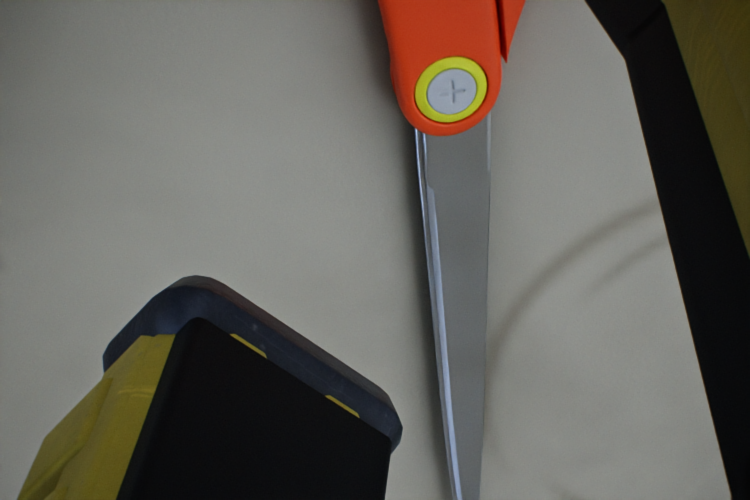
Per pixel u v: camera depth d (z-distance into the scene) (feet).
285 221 0.522
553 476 0.677
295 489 0.256
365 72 0.479
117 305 0.538
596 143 0.523
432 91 0.460
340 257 0.541
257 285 0.544
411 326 0.578
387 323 0.574
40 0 0.436
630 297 0.591
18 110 0.464
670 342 0.618
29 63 0.451
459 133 0.484
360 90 0.484
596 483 0.688
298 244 0.532
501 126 0.508
